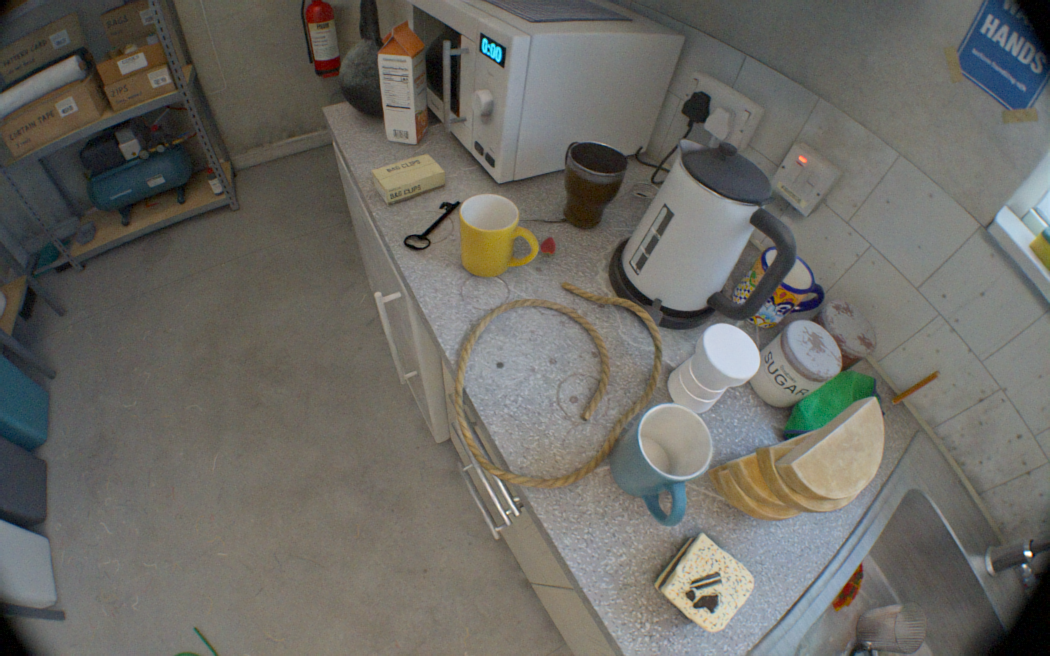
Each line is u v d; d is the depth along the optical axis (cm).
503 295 56.3
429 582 105.2
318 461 123.0
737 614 33.6
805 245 60.9
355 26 187.8
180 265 165.8
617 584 35.4
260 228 184.6
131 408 122.1
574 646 78.4
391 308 92.5
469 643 95.8
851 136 47.2
